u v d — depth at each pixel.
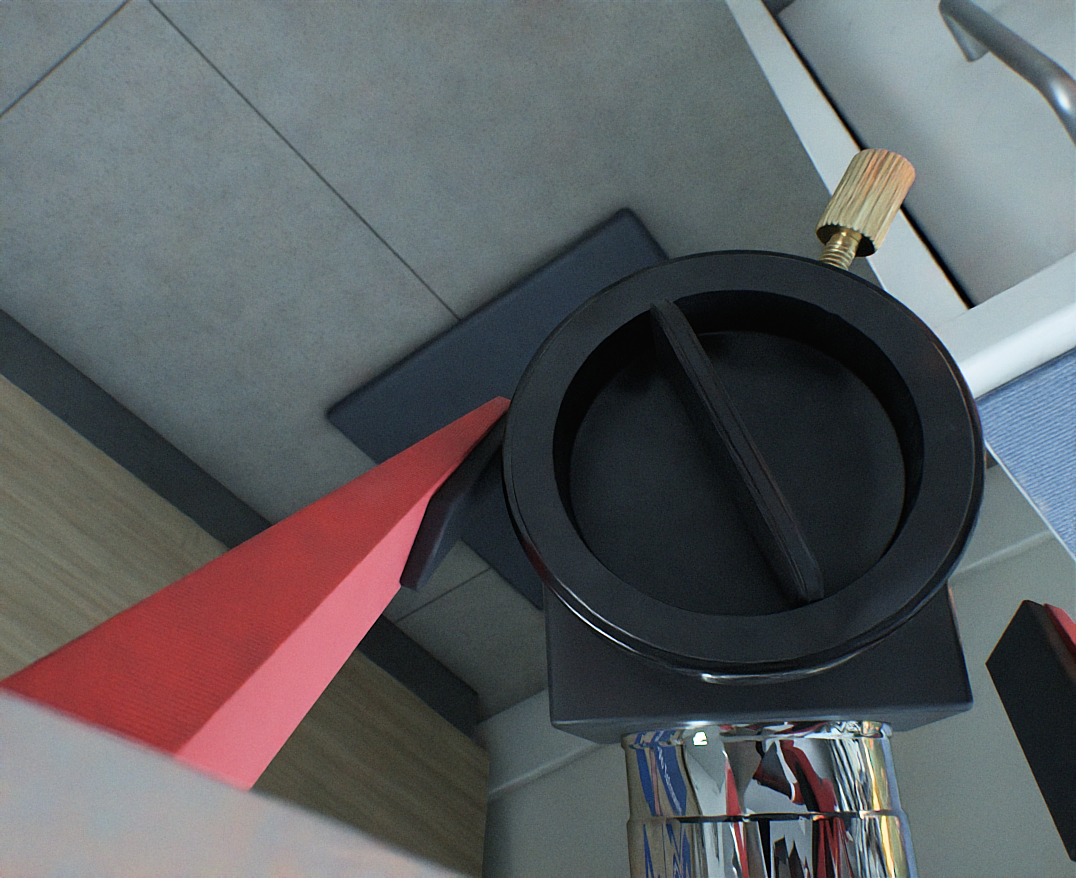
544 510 0.095
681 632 0.090
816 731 0.123
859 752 0.125
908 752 0.918
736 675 0.090
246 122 0.896
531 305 0.960
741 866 0.119
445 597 1.182
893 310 0.096
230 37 0.860
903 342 0.095
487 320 0.969
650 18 0.845
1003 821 0.830
